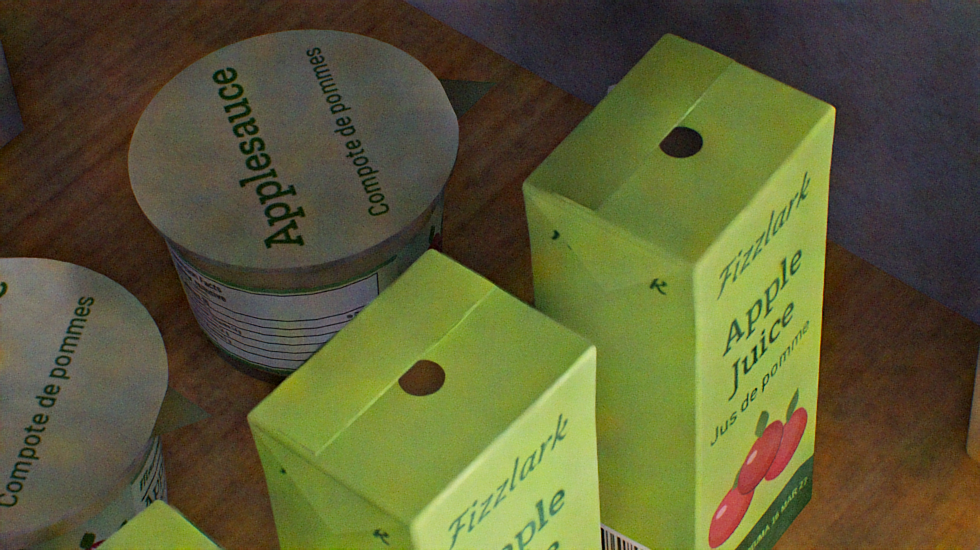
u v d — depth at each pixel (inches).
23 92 25.74
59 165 25.01
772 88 18.47
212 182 21.95
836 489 21.81
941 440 22.08
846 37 23.14
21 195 24.77
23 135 25.32
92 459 20.02
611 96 18.51
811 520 21.61
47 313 21.07
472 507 16.66
